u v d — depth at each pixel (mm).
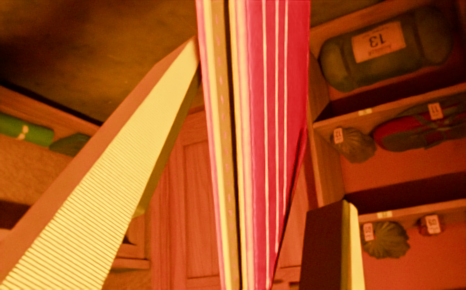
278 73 73
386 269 1724
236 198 67
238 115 54
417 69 1730
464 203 1343
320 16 1752
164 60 69
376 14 1706
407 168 1790
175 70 60
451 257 1626
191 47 65
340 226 83
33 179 2411
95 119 2504
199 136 2449
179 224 2351
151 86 57
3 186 2243
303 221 2013
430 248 1669
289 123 91
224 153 58
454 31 1850
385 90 1927
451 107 1495
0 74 1979
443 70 1828
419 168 1768
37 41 1768
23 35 1724
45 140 2109
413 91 1865
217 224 62
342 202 87
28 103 1912
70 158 2604
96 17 1654
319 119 1782
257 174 61
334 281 76
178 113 58
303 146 131
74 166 50
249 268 64
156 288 2228
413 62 1671
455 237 1638
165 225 2365
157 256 2280
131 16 1664
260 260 69
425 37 1603
